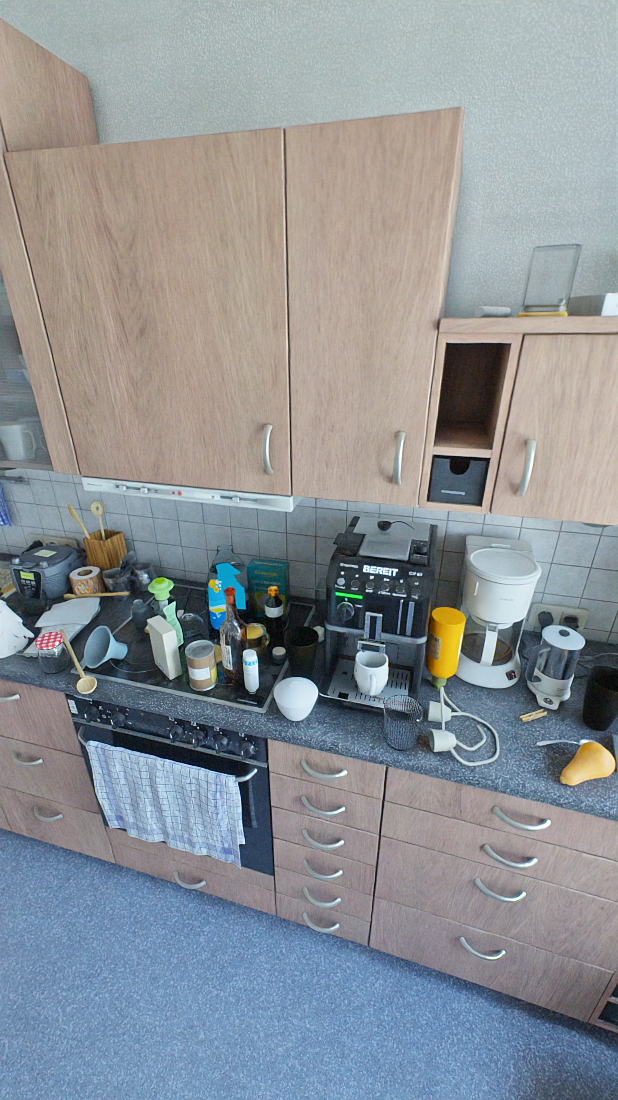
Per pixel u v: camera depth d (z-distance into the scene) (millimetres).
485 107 987
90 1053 1320
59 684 1265
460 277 1122
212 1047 1327
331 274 891
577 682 1263
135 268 985
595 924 1123
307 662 1205
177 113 1136
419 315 881
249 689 1201
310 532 1523
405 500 1044
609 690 1037
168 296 992
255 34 1037
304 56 1030
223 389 1047
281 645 1398
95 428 1183
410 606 1061
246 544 1612
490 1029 1360
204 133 1138
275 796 1250
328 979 1456
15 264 1053
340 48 1009
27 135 1010
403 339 905
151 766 1249
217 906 1632
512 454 942
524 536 1341
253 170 854
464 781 1015
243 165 855
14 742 1488
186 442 1130
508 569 1153
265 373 1006
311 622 1512
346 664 1263
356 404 982
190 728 1223
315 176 833
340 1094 1250
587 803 954
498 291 1114
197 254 941
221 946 1531
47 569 1575
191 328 1007
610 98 935
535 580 1140
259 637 1316
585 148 973
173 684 1249
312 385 990
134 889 1682
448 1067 1294
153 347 1049
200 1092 1254
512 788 987
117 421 1157
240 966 1485
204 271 951
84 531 1631
